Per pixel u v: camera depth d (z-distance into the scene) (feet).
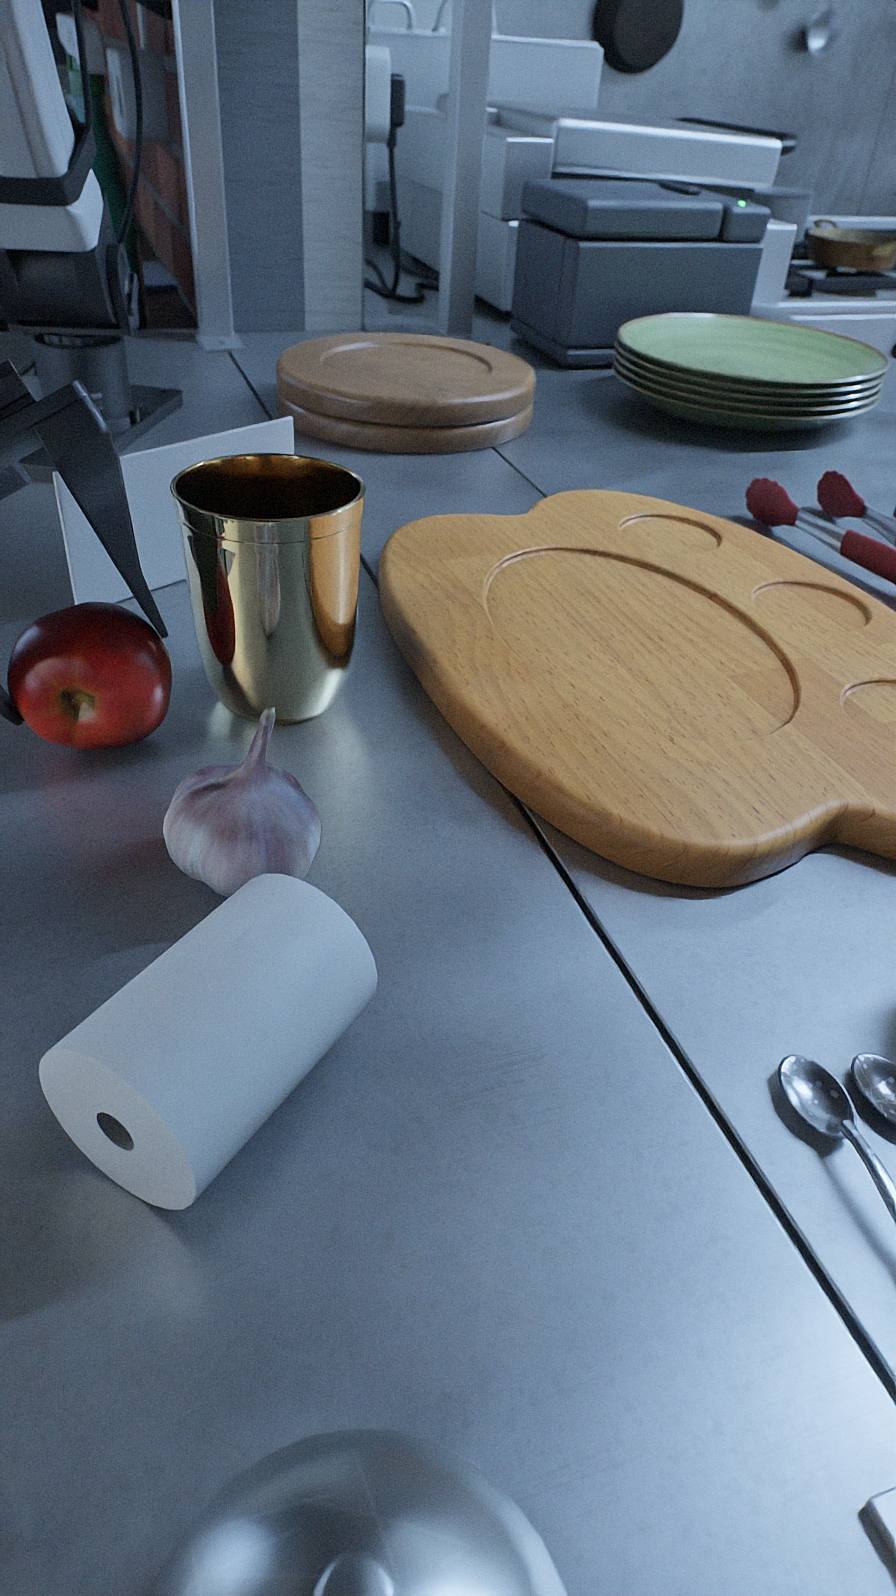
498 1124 0.993
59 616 1.355
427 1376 0.803
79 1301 0.835
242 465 1.501
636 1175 0.957
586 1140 0.984
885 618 1.794
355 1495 0.611
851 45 7.670
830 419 2.722
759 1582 0.707
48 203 2.016
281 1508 0.607
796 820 1.306
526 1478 0.750
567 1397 0.797
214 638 1.440
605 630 1.723
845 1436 0.785
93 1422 0.764
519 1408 0.788
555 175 3.604
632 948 1.197
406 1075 1.034
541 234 3.253
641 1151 0.978
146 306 3.625
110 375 2.388
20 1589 0.681
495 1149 0.971
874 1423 0.794
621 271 3.138
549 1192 0.938
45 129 1.908
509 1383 0.803
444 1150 0.967
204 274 3.196
